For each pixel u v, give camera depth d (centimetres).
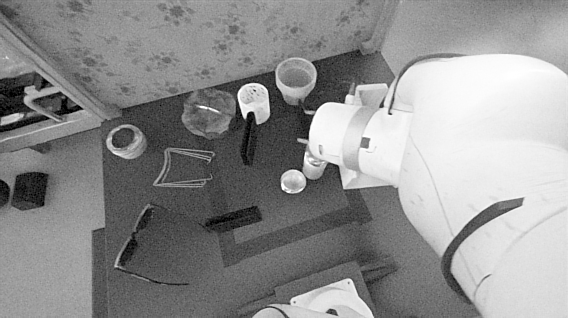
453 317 52.1
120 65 60.1
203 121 65.7
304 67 68.0
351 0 63.3
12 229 137.9
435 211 13.2
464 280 10.7
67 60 55.2
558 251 7.2
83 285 127.1
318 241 58.0
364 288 51.0
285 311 25.3
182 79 69.6
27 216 140.6
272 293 54.0
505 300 8.2
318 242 57.9
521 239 8.3
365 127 26.5
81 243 134.9
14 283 127.7
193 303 53.4
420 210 15.0
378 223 59.4
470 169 12.3
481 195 10.7
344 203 61.3
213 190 62.7
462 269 10.7
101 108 67.4
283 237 58.3
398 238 58.1
